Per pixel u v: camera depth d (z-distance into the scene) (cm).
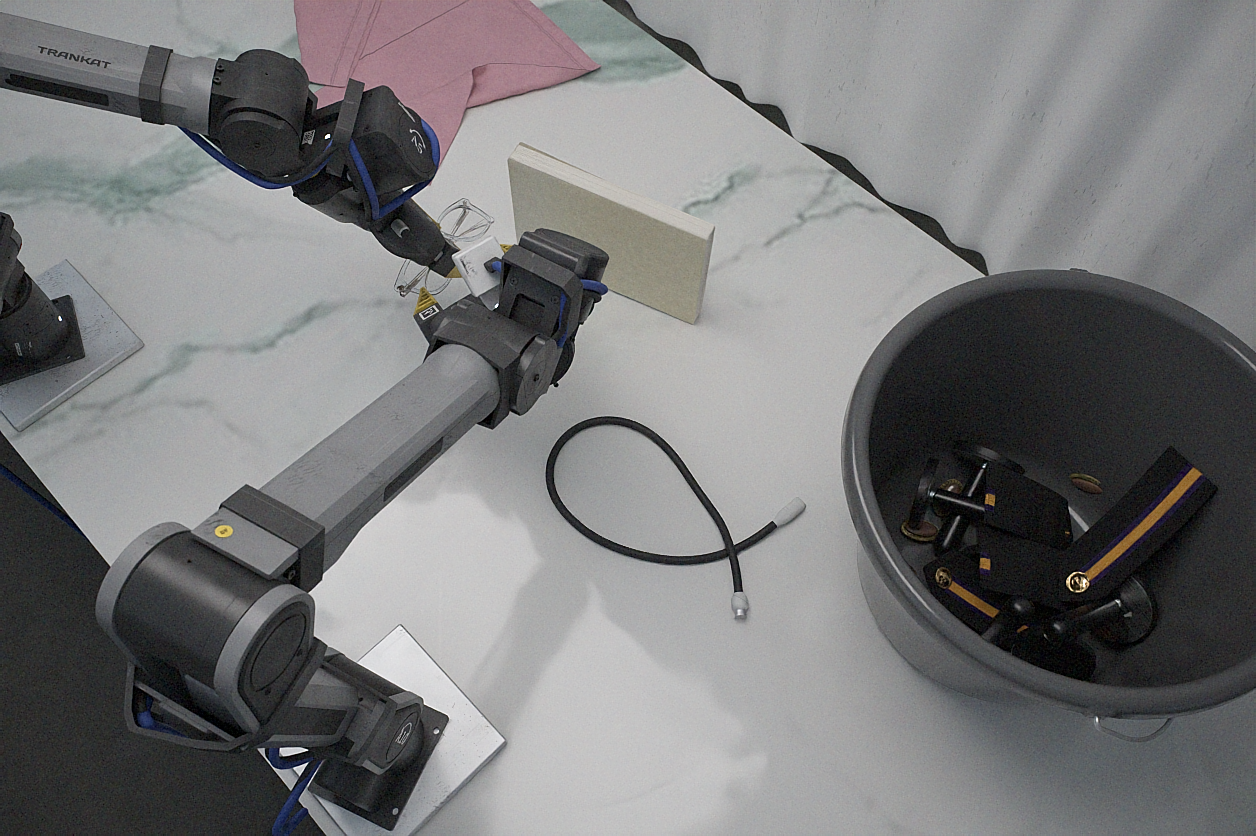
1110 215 97.1
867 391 77.8
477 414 67.7
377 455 59.3
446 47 127.4
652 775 88.6
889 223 115.2
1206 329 80.4
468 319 70.7
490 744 88.6
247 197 117.1
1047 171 97.3
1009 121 97.4
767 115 131.4
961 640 69.2
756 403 105.0
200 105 75.3
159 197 117.1
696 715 90.9
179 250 113.8
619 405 104.9
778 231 114.8
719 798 87.7
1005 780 88.4
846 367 106.8
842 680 92.2
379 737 71.3
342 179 83.3
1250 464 80.8
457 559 97.5
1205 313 96.1
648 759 89.2
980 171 104.4
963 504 93.9
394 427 61.6
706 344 108.2
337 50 126.9
